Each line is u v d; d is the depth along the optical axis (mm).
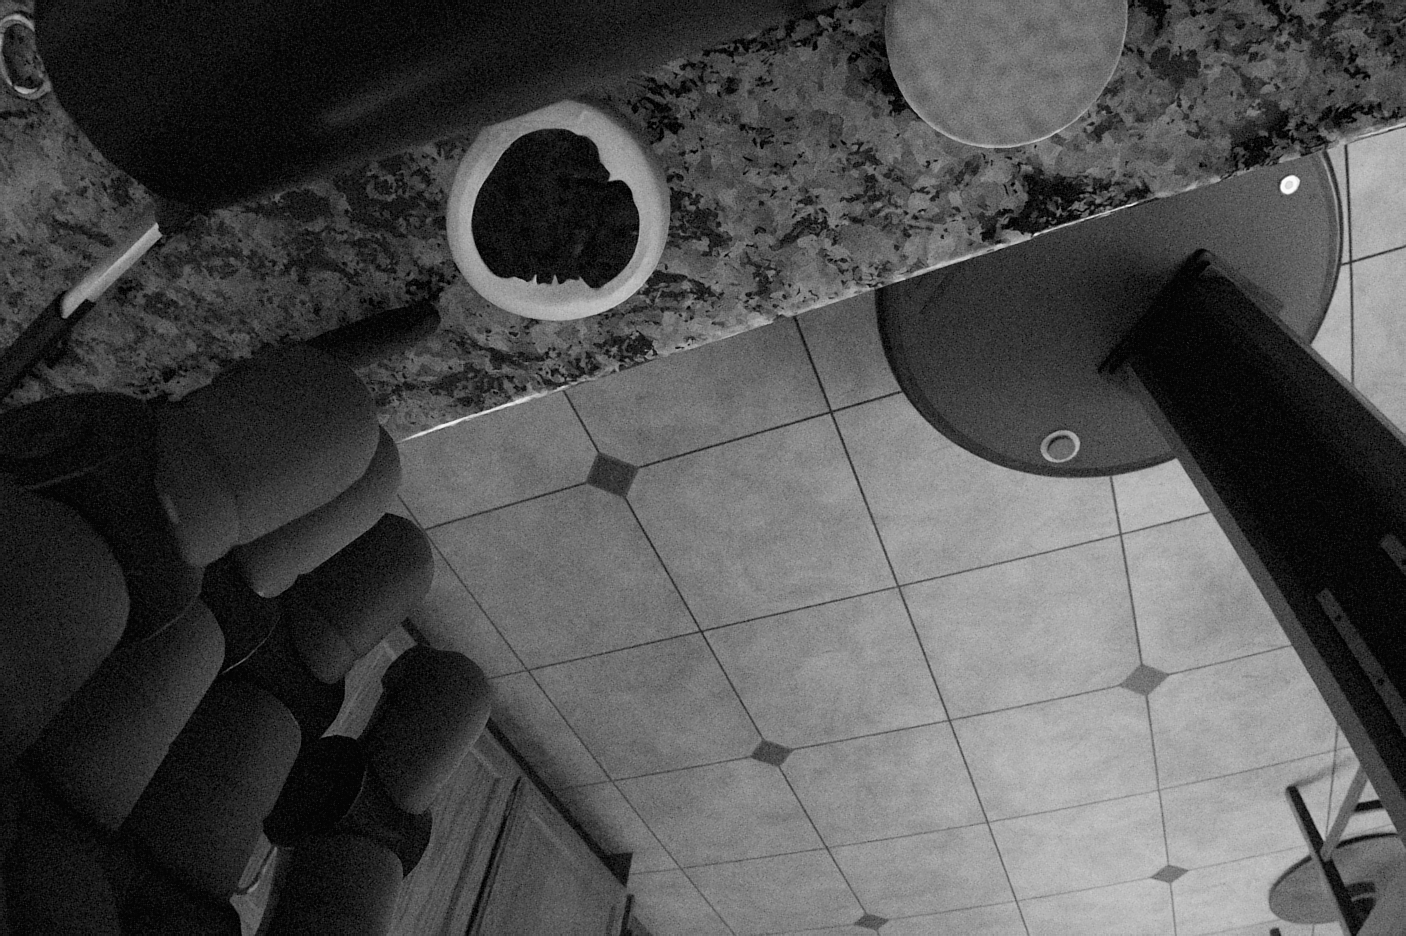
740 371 1290
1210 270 863
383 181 234
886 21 198
